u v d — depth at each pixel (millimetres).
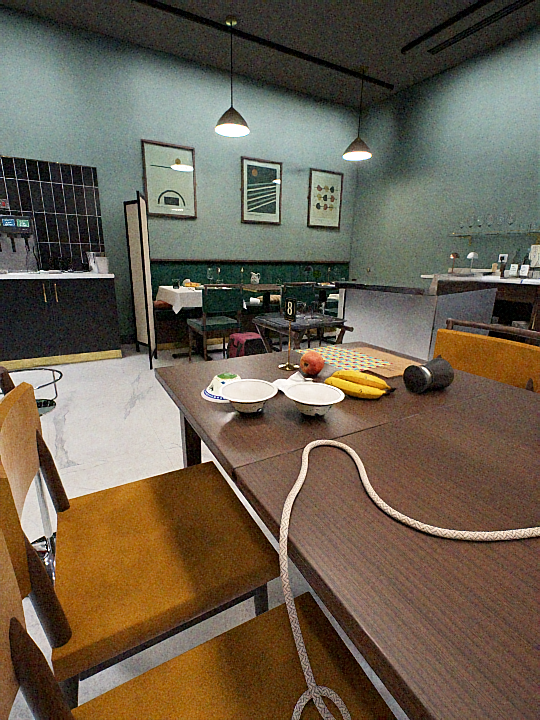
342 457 605
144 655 980
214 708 488
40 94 3444
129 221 3644
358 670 536
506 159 3664
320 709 412
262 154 4677
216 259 4648
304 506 484
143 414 2467
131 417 2418
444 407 819
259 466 575
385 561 398
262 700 498
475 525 455
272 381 971
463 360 1416
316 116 4922
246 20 3317
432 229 4486
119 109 3787
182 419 1054
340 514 470
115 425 2301
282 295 3514
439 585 370
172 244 4396
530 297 3188
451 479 550
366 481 525
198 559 728
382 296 2390
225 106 4304
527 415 784
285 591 416
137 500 900
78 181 3760
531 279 3263
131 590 658
